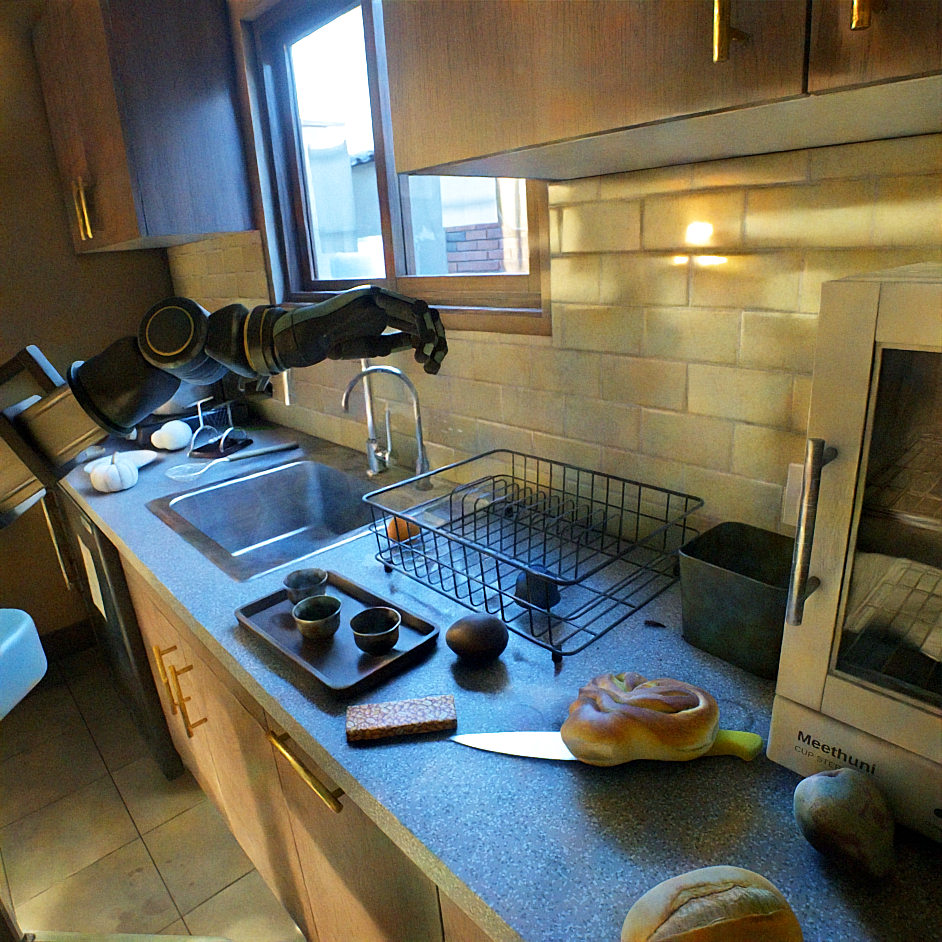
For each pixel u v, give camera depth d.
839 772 0.503
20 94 1.938
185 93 1.572
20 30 1.901
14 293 2.042
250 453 1.618
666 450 0.973
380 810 0.588
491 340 1.191
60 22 1.658
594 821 0.549
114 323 2.274
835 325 0.445
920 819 0.486
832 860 0.473
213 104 1.624
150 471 1.611
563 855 0.519
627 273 0.941
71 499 1.594
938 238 0.647
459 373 1.282
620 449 1.039
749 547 0.817
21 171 1.985
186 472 1.583
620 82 0.539
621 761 0.564
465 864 0.517
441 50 0.679
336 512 1.569
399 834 0.570
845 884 0.471
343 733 0.676
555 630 0.837
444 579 0.942
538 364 1.120
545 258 1.061
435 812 0.570
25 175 1.995
